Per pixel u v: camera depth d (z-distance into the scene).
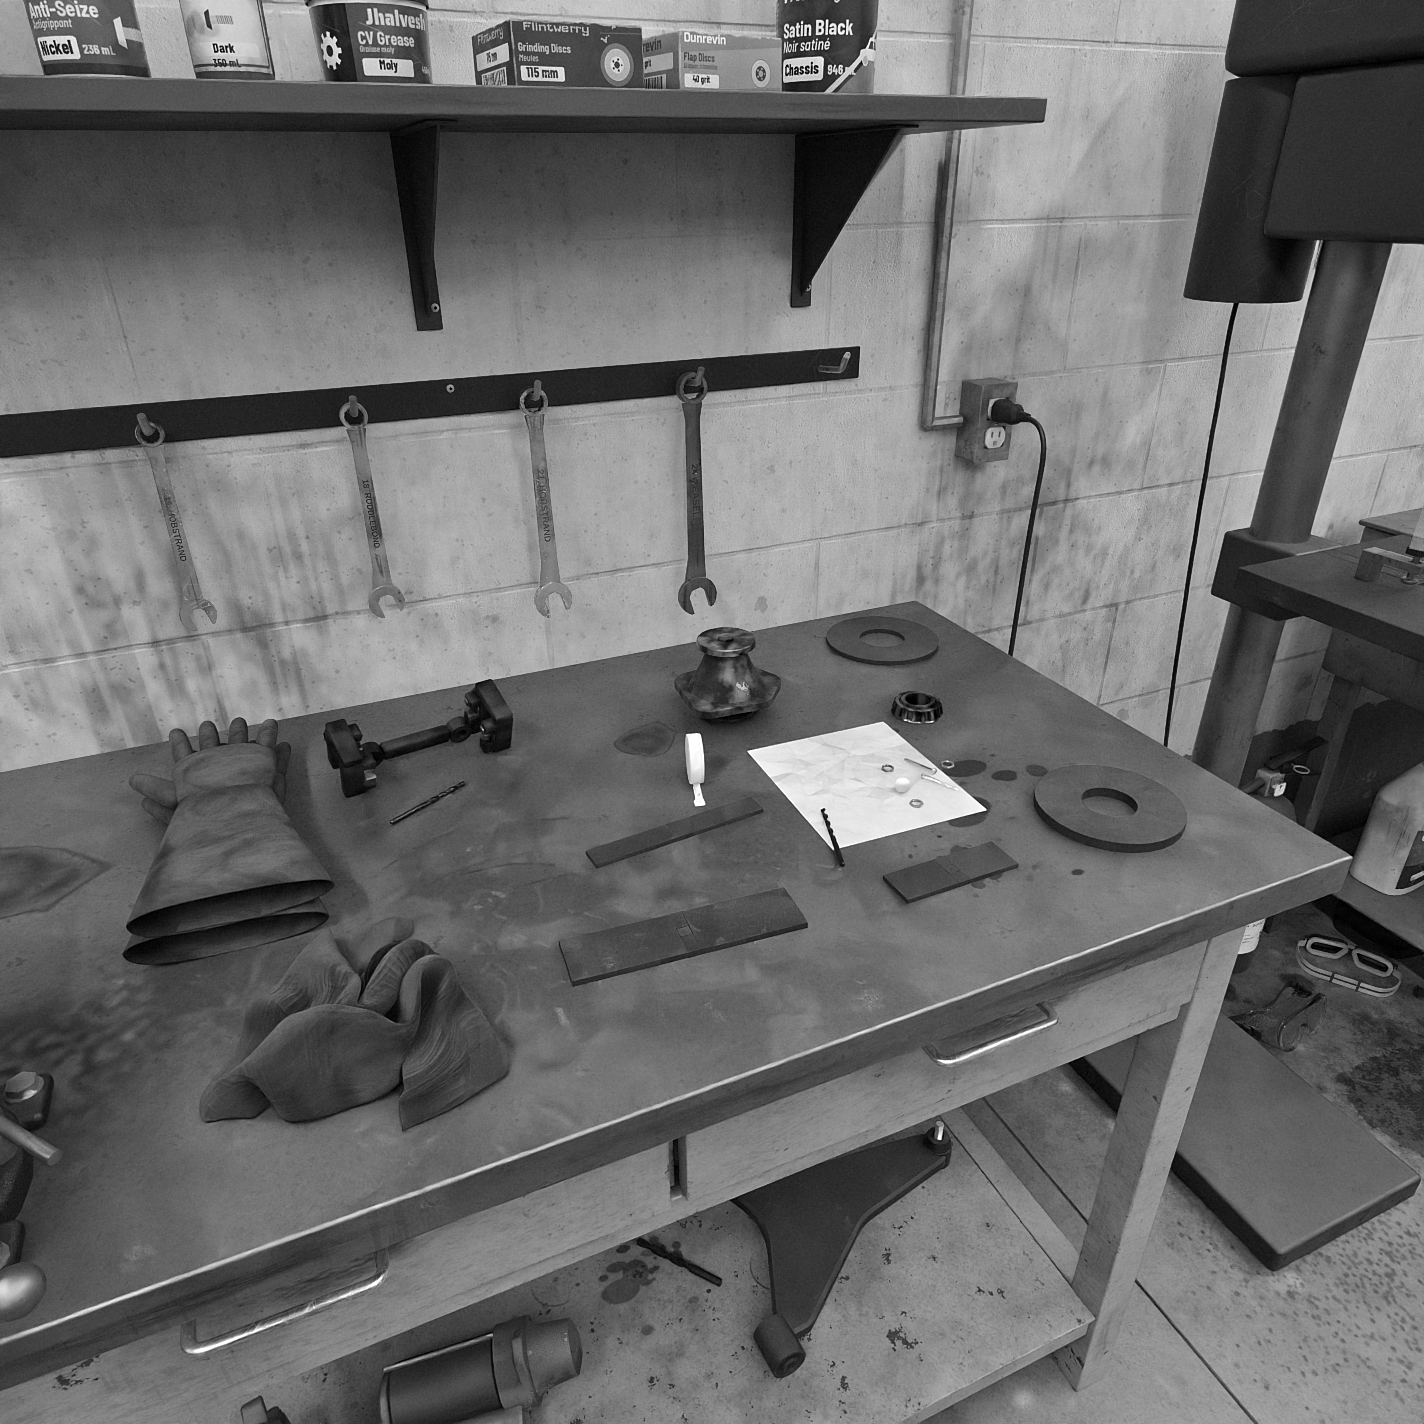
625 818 0.967
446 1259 0.718
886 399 1.346
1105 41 1.251
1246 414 1.629
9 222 0.902
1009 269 1.336
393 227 1.026
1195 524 1.571
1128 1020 0.961
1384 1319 1.411
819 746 1.084
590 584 1.289
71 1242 0.582
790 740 1.099
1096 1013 0.931
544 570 1.201
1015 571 1.575
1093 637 1.712
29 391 0.962
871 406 1.342
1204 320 1.509
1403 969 2.033
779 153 1.149
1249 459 1.677
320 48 0.852
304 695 1.200
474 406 1.130
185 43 0.898
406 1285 0.713
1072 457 1.521
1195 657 1.846
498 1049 0.688
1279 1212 1.505
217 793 0.910
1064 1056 0.961
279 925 0.829
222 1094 0.656
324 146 0.972
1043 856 0.903
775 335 1.243
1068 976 0.794
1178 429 1.583
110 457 1.013
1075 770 1.015
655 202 1.118
